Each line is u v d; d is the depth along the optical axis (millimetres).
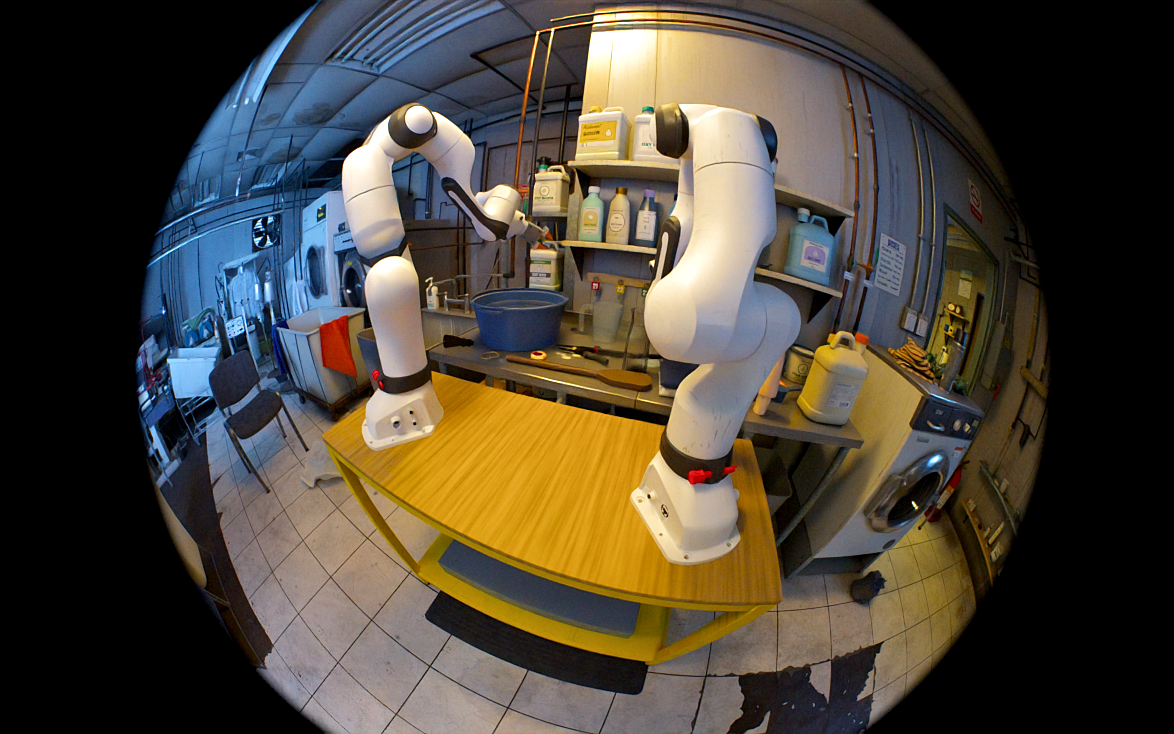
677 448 393
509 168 2418
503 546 355
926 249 625
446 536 955
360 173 303
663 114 306
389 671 376
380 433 494
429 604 743
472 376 1342
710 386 364
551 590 746
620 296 1234
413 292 421
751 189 247
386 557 874
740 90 713
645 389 794
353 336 1708
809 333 1064
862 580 664
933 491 449
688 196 463
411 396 530
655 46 703
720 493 369
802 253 821
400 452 492
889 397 627
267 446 1112
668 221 510
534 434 611
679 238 506
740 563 333
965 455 728
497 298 1162
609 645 625
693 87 776
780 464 1020
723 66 671
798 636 586
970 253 865
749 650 604
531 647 672
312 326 1814
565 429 638
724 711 355
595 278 1227
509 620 687
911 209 593
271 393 1033
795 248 837
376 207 354
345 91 781
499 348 976
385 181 350
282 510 781
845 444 607
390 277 375
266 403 955
